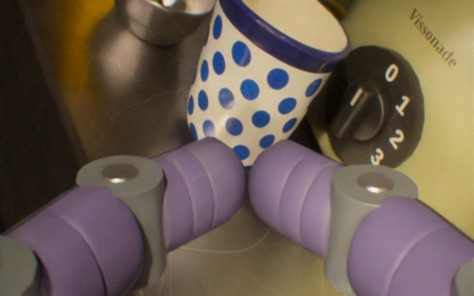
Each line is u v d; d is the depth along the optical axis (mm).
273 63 267
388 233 94
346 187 107
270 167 123
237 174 125
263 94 278
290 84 275
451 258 83
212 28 288
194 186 116
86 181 105
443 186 327
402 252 90
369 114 323
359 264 98
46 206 95
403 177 112
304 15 324
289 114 290
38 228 86
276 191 120
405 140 314
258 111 284
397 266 90
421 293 83
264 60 267
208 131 300
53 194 341
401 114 315
